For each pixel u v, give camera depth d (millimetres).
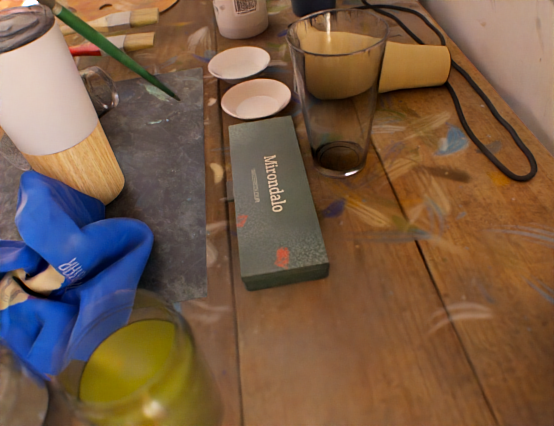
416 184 466
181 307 394
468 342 345
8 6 3543
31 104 381
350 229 434
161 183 508
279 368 346
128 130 587
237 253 428
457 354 339
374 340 354
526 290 370
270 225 416
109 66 718
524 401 312
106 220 402
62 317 364
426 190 459
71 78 400
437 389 323
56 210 371
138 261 396
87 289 370
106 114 619
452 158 487
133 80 676
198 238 445
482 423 305
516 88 564
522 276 379
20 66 358
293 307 382
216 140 554
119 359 285
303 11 747
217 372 350
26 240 362
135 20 723
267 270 381
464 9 661
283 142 498
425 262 405
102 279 376
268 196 442
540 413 306
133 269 390
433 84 564
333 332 362
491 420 306
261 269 382
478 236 412
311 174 493
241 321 378
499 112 533
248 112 579
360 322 366
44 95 382
